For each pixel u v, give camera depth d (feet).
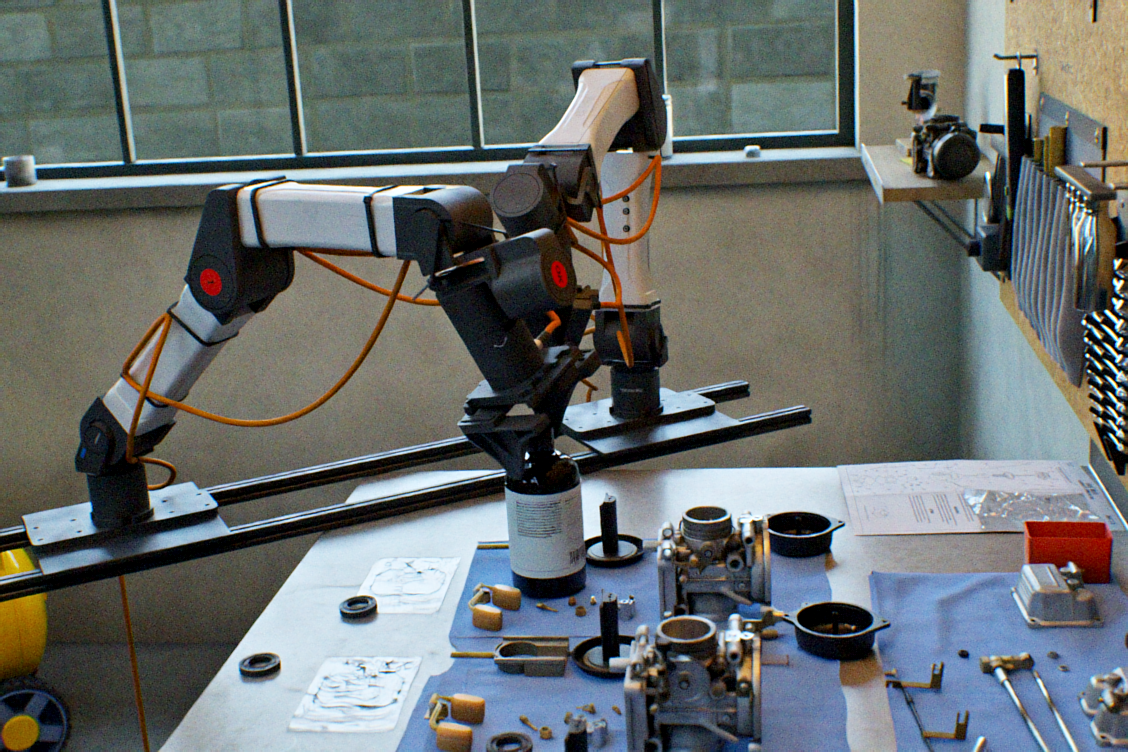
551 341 5.033
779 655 4.190
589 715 3.988
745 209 9.886
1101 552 4.536
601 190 6.127
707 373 10.227
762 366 10.156
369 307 10.458
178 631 11.389
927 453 10.150
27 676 9.593
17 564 9.548
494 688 4.163
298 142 10.633
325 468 5.894
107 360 10.865
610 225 5.918
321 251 4.672
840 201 9.780
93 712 10.398
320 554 5.207
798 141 10.103
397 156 10.540
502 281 4.206
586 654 4.280
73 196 10.455
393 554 5.165
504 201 4.855
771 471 5.738
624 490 5.636
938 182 7.691
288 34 10.433
